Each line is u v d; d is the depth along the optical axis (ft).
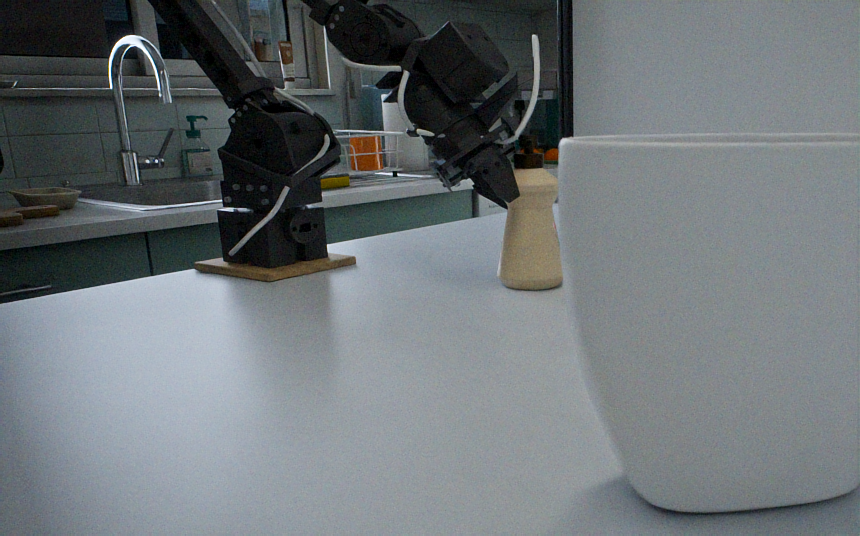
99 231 5.098
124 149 6.770
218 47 3.282
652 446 1.406
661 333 1.326
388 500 1.535
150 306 2.881
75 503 1.519
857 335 1.385
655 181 1.275
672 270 1.298
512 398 2.042
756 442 1.412
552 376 2.199
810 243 1.318
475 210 7.904
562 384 2.140
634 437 1.409
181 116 7.488
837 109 4.610
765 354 1.353
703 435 1.391
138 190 6.770
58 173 6.762
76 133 6.820
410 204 7.250
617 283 1.318
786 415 1.403
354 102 8.914
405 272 3.428
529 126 11.309
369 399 2.032
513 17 10.710
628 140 1.479
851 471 1.503
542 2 9.974
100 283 5.283
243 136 3.230
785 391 1.385
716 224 1.286
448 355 2.368
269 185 3.253
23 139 6.523
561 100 5.359
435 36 2.892
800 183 1.296
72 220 5.131
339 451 1.741
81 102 6.827
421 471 1.652
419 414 1.940
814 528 1.444
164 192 6.940
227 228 3.391
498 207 8.099
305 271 3.368
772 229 1.300
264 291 3.099
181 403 2.001
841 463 1.481
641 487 1.475
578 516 1.481
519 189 3.012
